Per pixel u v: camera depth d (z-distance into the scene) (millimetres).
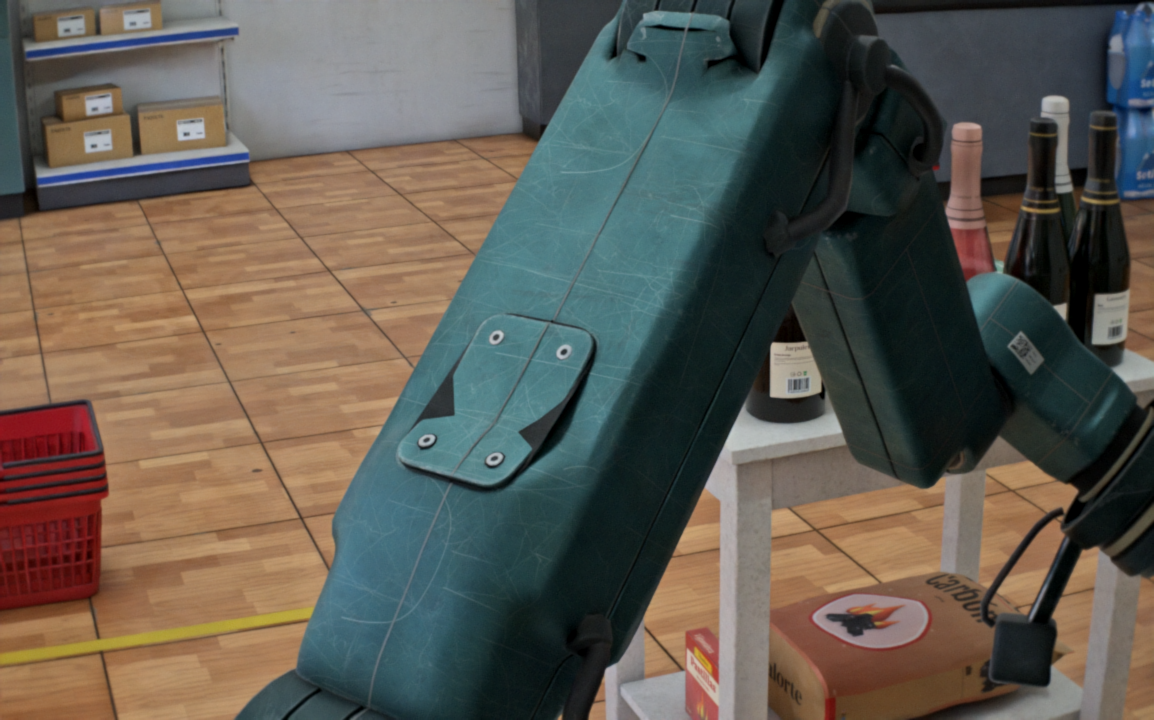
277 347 4441
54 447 3180
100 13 6088
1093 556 3086
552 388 402
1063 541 617
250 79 6658
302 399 4053
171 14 6413
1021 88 5705
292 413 3962
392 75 6851
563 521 382
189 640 2886
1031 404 595
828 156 443
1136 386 2050
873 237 509
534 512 382
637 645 2388
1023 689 2322
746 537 1927
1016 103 5715
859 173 477
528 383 406
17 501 2898
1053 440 601
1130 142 5684
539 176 444
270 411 3979
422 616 383
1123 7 5759
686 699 2305
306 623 2945
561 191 437
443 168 6481
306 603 3020
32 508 2913
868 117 477
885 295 524
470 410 409
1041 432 603
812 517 3317
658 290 405
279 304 4818
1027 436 612
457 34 6893
